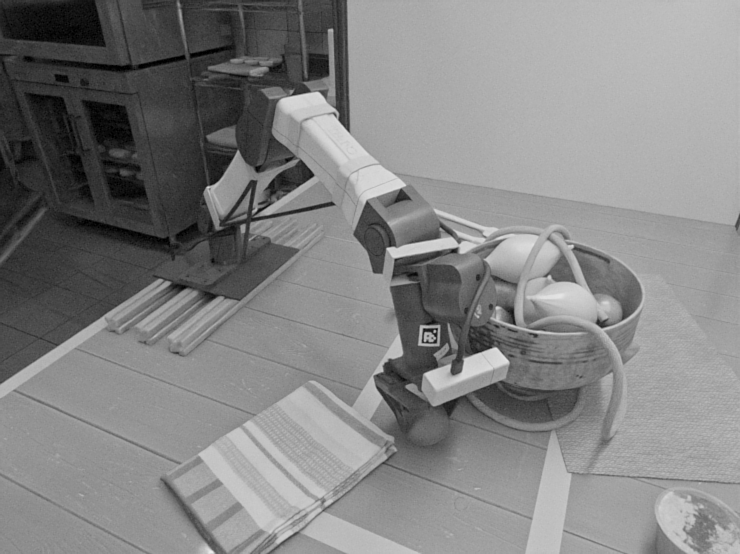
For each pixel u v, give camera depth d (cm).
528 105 127.7
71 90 242.5
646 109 117.7
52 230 297.0
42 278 252.6
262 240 105.9
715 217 122.1
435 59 131.8
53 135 273.5
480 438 68.1
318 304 94.5
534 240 72.9
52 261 266.7
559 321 59.5
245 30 272.0
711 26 106.1
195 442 67.7
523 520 58.2
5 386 77.1
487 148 136.9
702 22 106.4
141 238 288.2
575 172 130.5
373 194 56.7
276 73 254.2
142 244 282.2
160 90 241.3
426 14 127.7
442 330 58.9
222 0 228.6
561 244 72.1
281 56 274.9
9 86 379.7
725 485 62.0
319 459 63.1
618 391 58.1
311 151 62.3
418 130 142.5
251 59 266.8
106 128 306.1
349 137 62.1
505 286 76.2
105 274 255.6
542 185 135.5
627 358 62.6
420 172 148.1
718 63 108.4
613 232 118.7
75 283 248.6
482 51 126.4
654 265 106.0
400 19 130.8
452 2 124.0
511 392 73.6
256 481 61.0
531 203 132.7
